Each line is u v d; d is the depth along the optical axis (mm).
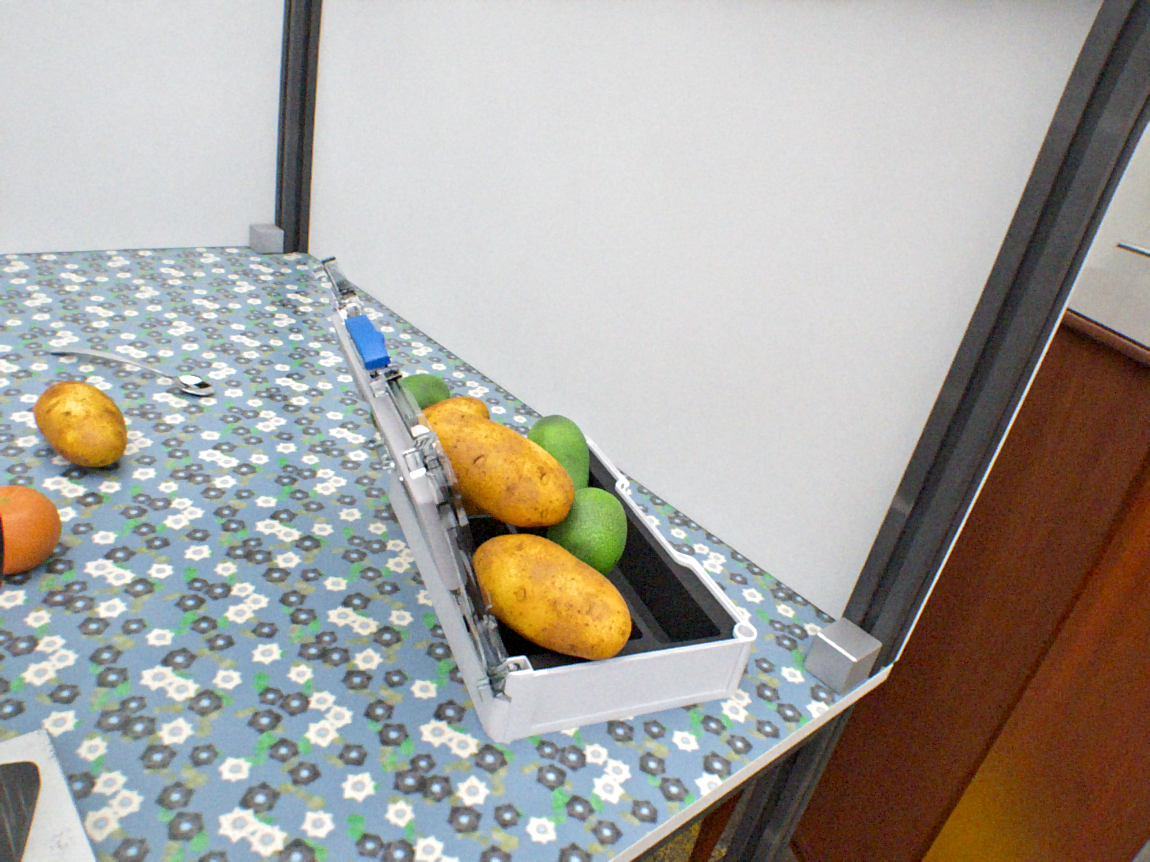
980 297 536
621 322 834
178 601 579
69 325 930
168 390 842
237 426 805
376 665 561
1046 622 729
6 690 483
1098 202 496
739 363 735
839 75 620
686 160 740
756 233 699
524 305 944
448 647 589
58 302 980
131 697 498
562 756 523
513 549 537
